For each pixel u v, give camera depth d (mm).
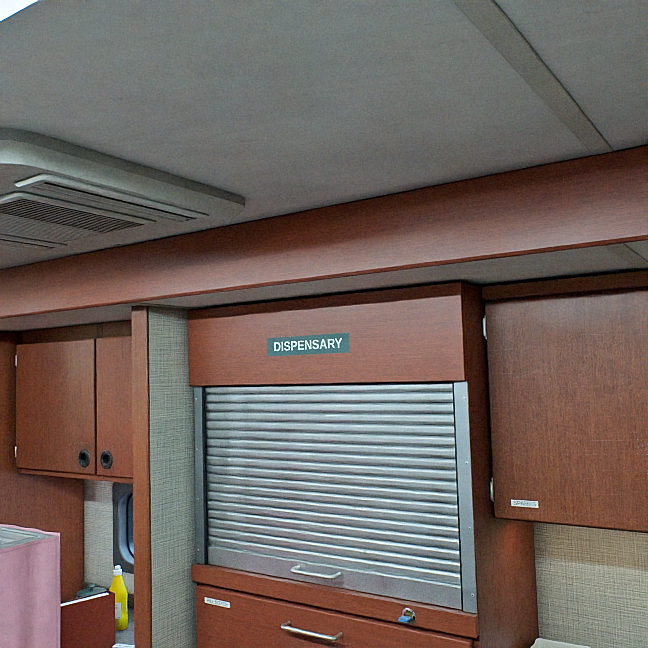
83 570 2897
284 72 798
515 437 1568
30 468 2595
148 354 1877
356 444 1704
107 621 2206
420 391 1614
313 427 1776
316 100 882
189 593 1948
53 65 763
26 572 1794
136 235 1482
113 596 2225
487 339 1615
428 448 1593
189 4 646
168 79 807
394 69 798
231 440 1933
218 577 1896
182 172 1175
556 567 1816
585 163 1144
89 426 2408
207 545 1960
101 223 1327
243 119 940
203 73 794
